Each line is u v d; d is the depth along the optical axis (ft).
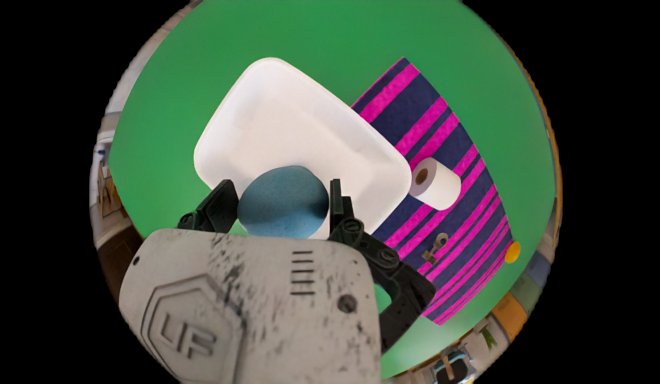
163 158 0.947
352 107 0.881
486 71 0.774
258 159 0.944
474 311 1.361
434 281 1.172
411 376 6.077
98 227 2.156
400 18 0.724
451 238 1.078
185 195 1.015
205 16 0.661
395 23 0.740
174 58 0.752
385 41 0.784
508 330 2.832
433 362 6.168
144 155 0.934
